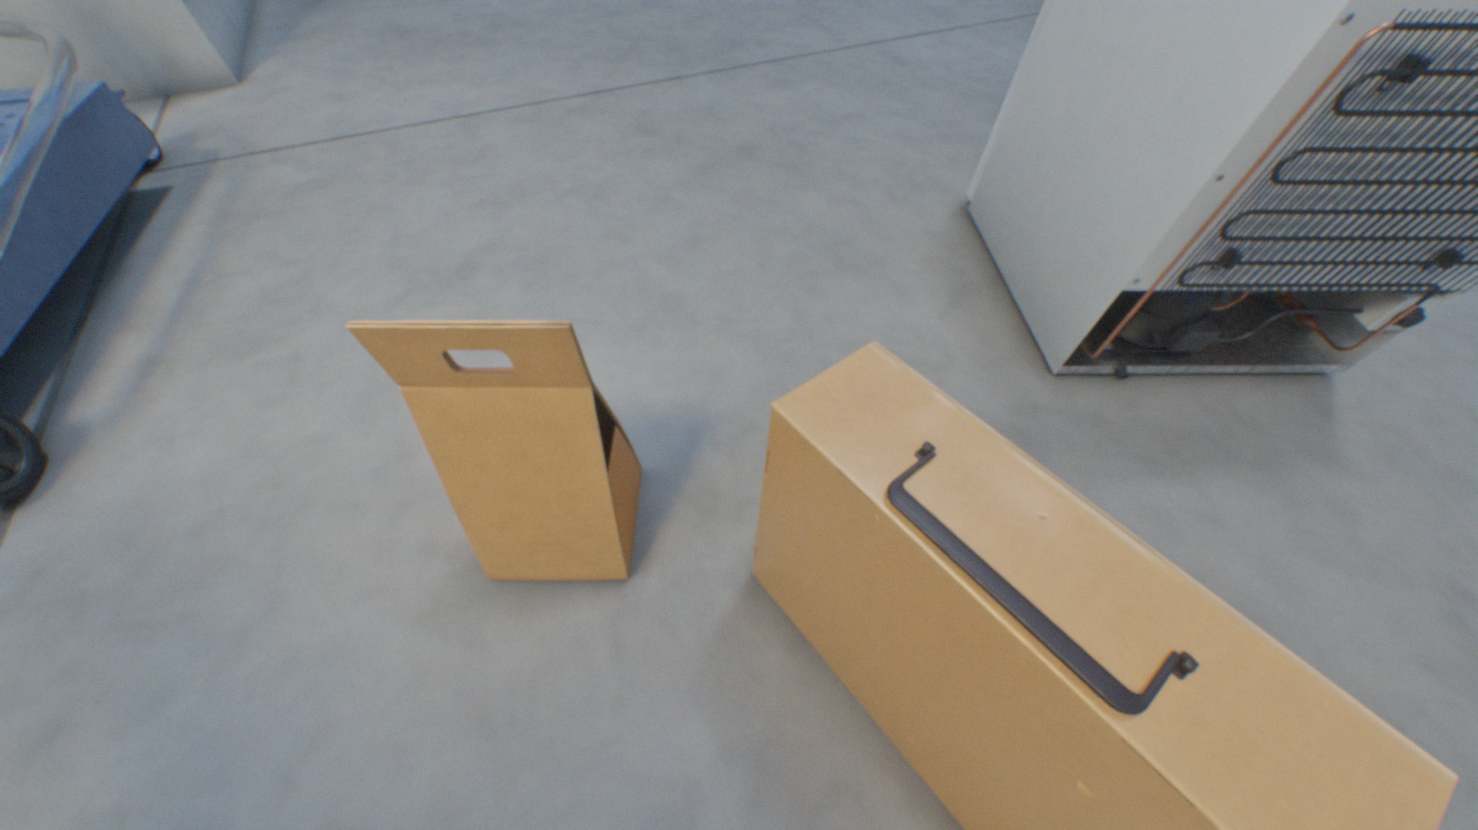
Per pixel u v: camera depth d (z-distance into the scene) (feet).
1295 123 1.470
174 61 4.212
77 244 2.645
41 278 2.435
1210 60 1.656
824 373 1.132
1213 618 0.821
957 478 0.974
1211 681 0.768
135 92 4.245
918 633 1.071
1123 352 2.530
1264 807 0.678
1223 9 1.613
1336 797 0.684
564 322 1.162
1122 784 0.781
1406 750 0.717
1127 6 1.993
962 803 1.365
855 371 1.135
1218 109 1.631
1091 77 2.189
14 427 2.068
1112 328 2.512
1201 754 0.712
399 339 1.183
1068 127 2.336
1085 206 2.229
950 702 1.116
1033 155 2.599
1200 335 2.306
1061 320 2.391
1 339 2.217
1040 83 2.539
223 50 4.417
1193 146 1.718
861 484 0.965
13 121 2.754
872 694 1.503
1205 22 1.673
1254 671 0.775
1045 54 2.499
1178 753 0.713
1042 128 2.525
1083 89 2.238
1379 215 1.778
